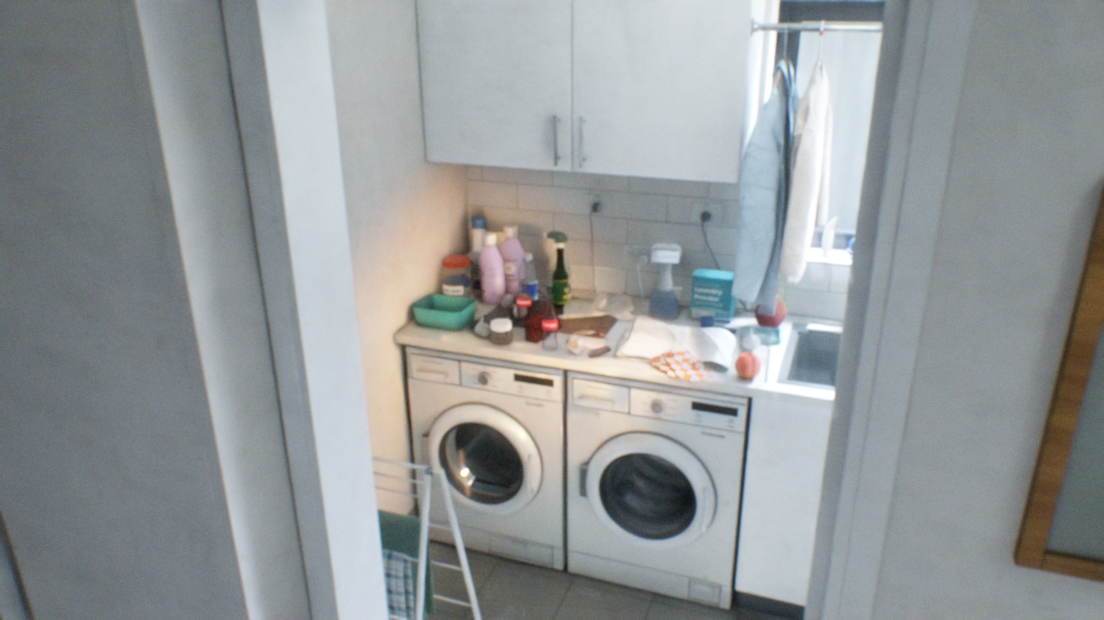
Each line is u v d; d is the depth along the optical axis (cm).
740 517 290.8
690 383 262.4
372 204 274.4
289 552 152.6
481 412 295.0
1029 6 87.1
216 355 128.3
